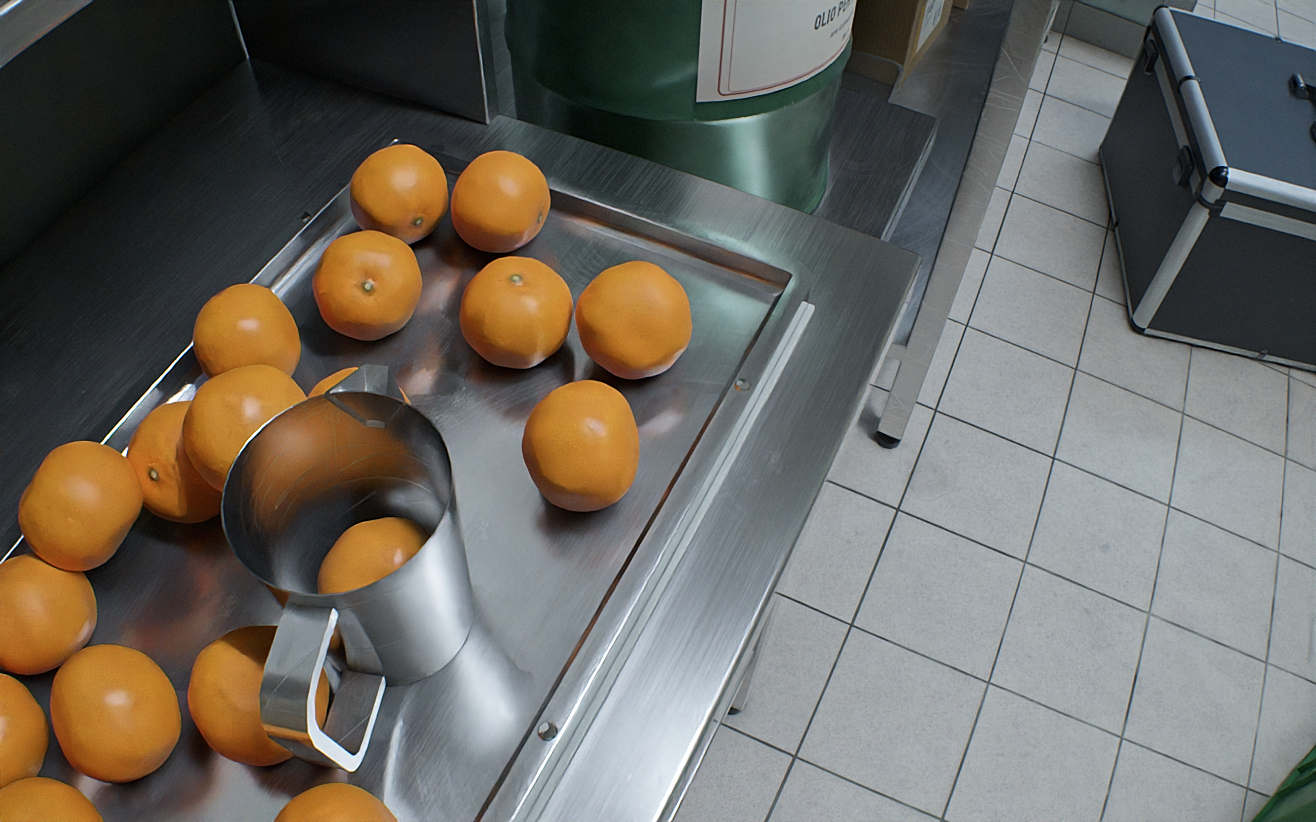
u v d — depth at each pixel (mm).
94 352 528
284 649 315
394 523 395
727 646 431
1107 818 1092
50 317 545
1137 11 2021
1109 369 1524
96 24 582
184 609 425
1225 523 1347
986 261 1666
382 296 487
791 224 595
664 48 628
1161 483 1390
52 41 554
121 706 342
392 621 349
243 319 457
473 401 500
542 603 433
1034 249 1689
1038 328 1573
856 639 1242
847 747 1155
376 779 383
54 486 371
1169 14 1552
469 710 403
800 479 484
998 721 1173
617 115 678
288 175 621
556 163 627
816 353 533
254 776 381
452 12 586
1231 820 1080
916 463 1410
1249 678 1197
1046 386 1499
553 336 489
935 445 1427
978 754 1147
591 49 645
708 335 529
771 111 683
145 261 573
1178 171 1389
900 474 1395
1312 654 1215
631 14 611
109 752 338
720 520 470
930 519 1351
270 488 374
